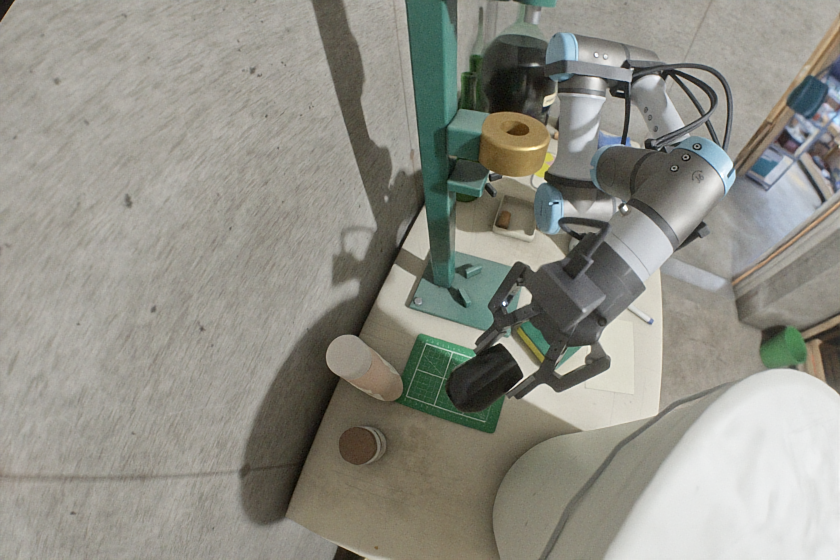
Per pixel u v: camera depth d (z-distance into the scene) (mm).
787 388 107
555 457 272
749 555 71
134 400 143
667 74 287
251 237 239
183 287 178
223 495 248
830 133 2057
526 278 282
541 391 473
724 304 1488
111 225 111
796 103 1241
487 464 420
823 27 250
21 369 66
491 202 671
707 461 97
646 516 89
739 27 393
